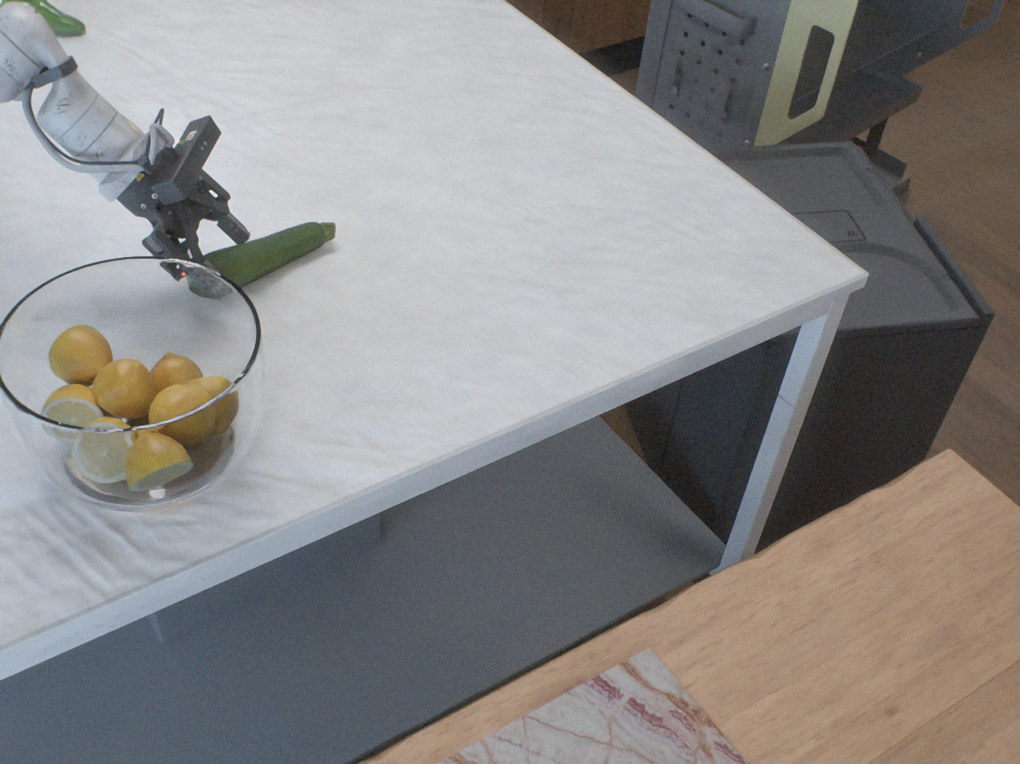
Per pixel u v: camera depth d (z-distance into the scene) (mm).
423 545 1950
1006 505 1168
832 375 1849
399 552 1938
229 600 1815
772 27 2241
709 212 1575
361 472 1224
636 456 2114
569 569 1932
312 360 1336
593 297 1439
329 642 1811
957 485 1183
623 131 1701
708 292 1458
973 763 967
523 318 1405
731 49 2342
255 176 1577
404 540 1955
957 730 988
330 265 1455
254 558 1190
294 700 1738
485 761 946
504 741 960
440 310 1407
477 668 1793
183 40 1818
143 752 1667
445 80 1773
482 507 2013
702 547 1978
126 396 1147
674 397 2218
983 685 1020
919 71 3619
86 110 1241
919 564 1110
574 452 2112
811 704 999
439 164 1618
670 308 1433
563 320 1407
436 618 1852
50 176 1554
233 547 1149
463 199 1565
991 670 1031
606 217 1554
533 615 1866
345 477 1219
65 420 1161
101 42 1802
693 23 2382
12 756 1651
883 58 2812
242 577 1796
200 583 1168
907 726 989
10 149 1593
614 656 1022
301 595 1868
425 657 1802
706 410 2063
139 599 1116
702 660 1024
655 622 1049
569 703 987
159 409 1115
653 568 1942
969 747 977
